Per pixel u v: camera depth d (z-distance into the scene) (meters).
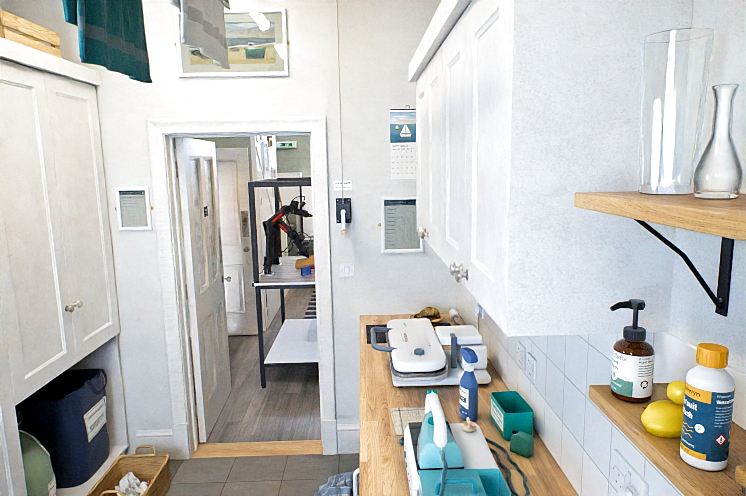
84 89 2.875
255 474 3.192
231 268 5.672
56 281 2.576
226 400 4.207
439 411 1.403
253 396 4.270
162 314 3.242
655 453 0.768
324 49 3.016
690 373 0.720
